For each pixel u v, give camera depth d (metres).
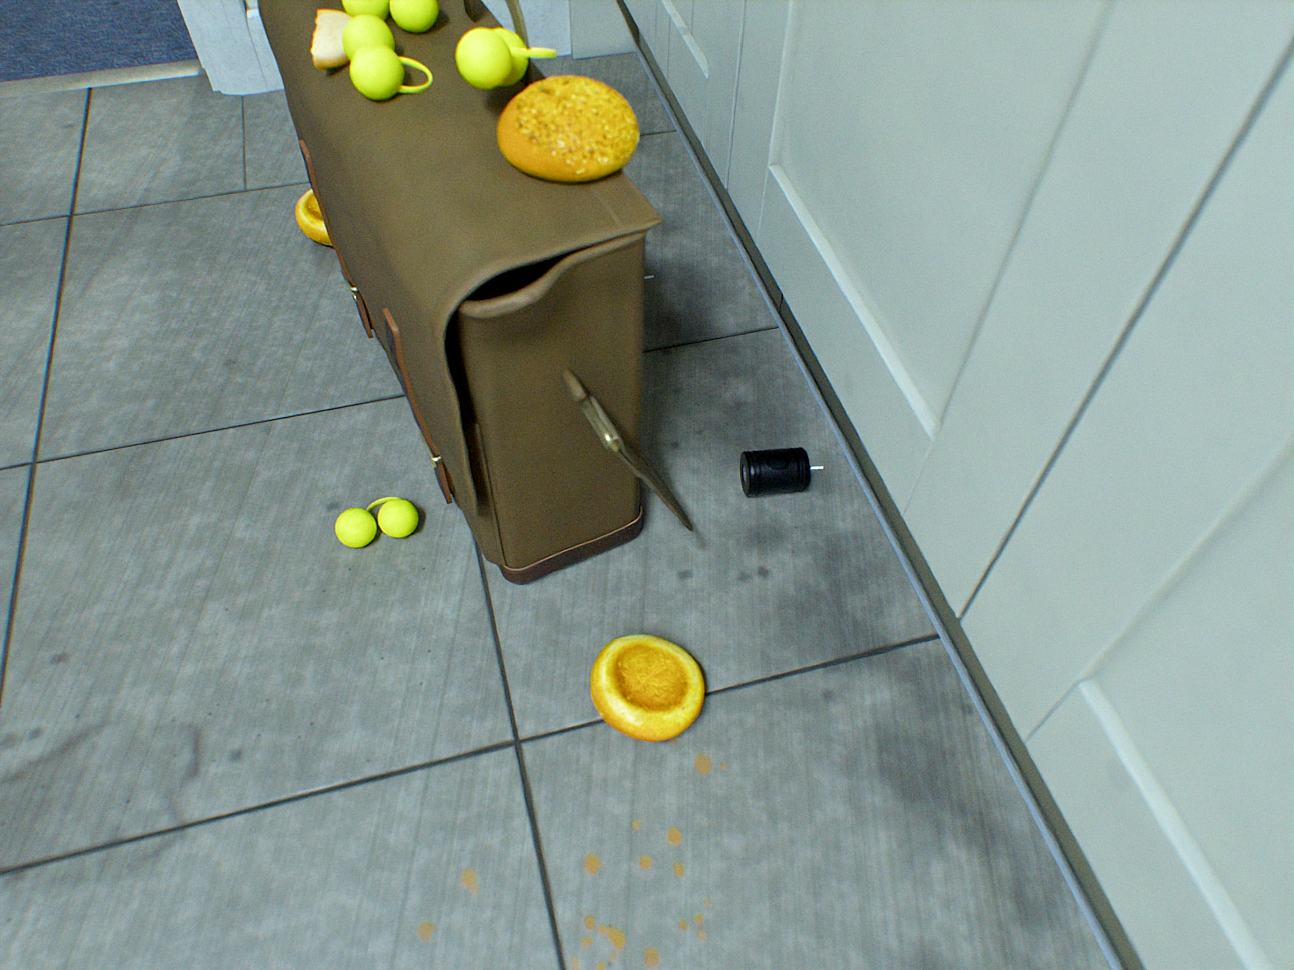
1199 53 0.282
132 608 0.675
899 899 0.565
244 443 0.770
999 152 0.401
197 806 0.590
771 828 0.589
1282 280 0.271
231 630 0.666
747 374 0.829
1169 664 0.362
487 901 0.560
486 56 0.492
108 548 0.705
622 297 0.516
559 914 0.556
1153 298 0.321
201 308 0.867
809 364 0.817
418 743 0.618
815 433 0.789
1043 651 0.432
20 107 1.061
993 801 0.602
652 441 0.780
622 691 0.601
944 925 0.557
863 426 0.576
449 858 0.574
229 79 1.071
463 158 0.510
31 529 0.714
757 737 0.625
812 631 0.675
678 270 0.912
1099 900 0.546
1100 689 0.409
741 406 0.806
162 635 0.662
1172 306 0.313
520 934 0.549
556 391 0.546
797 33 0.571
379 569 0.699
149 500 0.733
